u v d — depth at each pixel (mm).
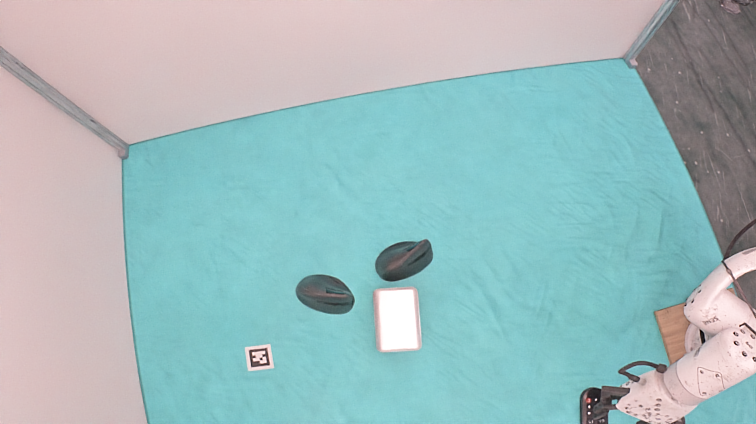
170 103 830
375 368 798
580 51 949
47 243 624
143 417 755
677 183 904
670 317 808
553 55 950
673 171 912
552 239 868
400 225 878
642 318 820
